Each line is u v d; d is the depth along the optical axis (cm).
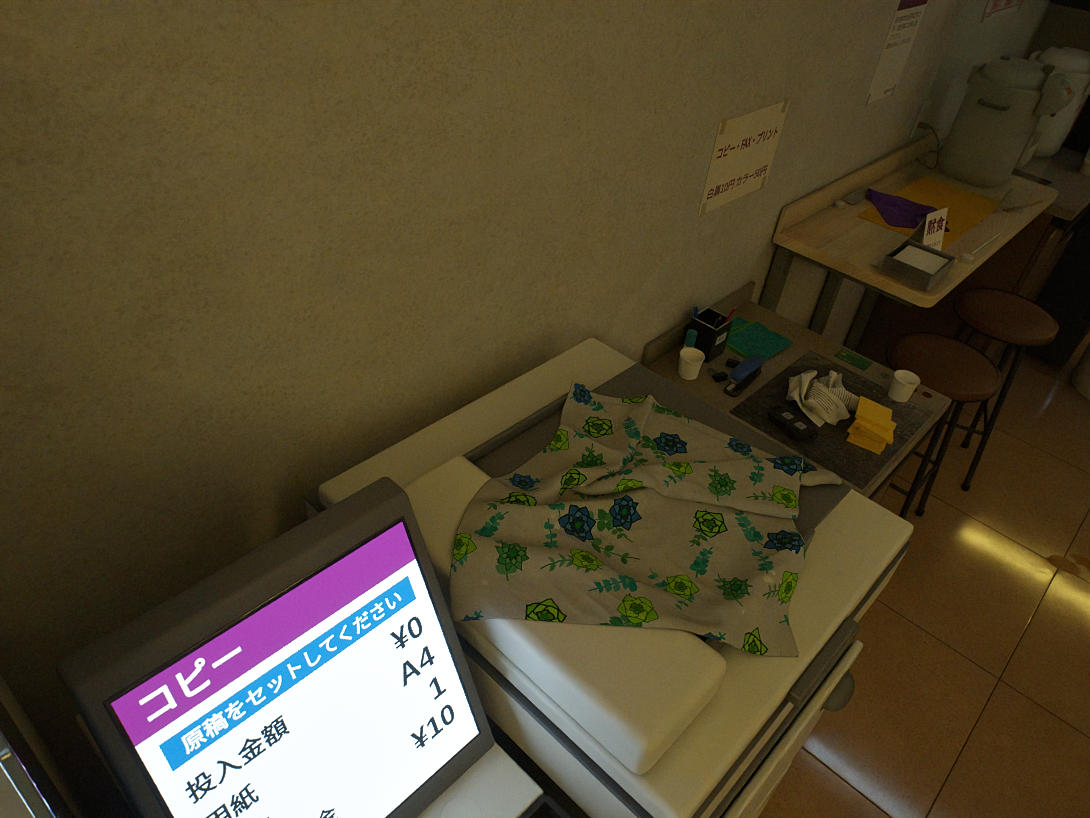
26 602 95.7
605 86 128.2
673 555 99.6
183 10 75.6
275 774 73.5
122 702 63.7
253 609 70.8
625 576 92.8
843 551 109.0
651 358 190.3
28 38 67.6
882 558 108.7
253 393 105.6
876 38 197.6
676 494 107.1
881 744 198.9
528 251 135.0
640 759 78.5
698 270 188.4
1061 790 193.7
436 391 135.5
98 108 74.3
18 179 72.3
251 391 105.2
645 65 133.3
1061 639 230.3
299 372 109.9
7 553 90.5
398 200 107.6
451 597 90.4
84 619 103.6
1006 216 233.8
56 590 98.0
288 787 74.6
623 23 123.7
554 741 89.1
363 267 109.0
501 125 115.0
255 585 71.0
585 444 112.0
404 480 112.0
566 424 118.1
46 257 77.5
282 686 73.3
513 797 88.3
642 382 128.6
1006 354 267.0
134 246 83.5
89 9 69.8
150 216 83.2
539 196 129.8
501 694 93.9
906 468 284.9
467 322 132.3
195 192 85.6
